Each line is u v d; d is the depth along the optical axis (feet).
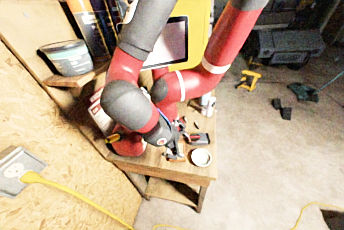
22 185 1.129
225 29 1.054
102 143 2.120
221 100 8.089
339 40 13.628
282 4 20.139
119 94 0.778
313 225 3.397
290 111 6.373
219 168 4.781
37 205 1.392
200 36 3.790
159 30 1.026
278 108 6.983
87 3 1.305
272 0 22.958
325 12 15.576
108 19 1.600
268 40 9.300
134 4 0.896
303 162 4.685
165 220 3.742
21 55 1.102
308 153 4.931
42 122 1.371
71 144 1.705
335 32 14.398
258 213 3.683
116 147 1.972
